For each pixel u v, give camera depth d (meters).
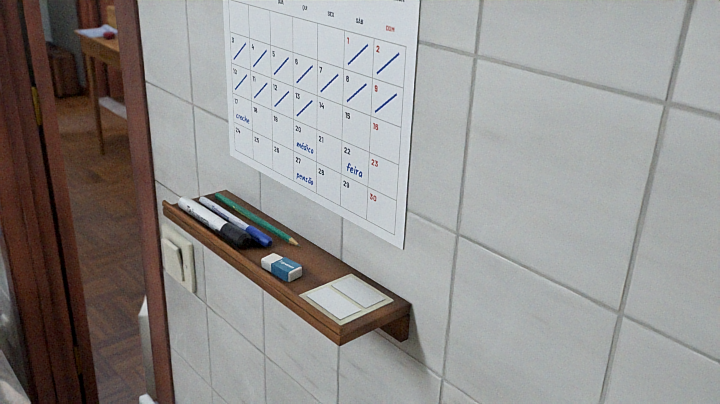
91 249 3.297
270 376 0.919
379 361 0.722
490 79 0.522
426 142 0.590
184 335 1.112
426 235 0.619
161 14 0.899
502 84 0.515
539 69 0.488
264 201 0.819
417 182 0.611
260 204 0.831
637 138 0.445
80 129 4.807
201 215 0.782
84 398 2.272
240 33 0.765
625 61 0.439
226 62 0.802
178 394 1.199
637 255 0.466
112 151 4.452
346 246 0.716
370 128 0.638
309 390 0.849
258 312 0.900
